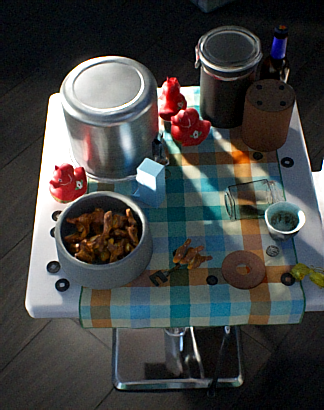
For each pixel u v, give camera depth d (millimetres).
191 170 1247
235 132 1303
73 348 1837
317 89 2436
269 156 1258
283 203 1115
